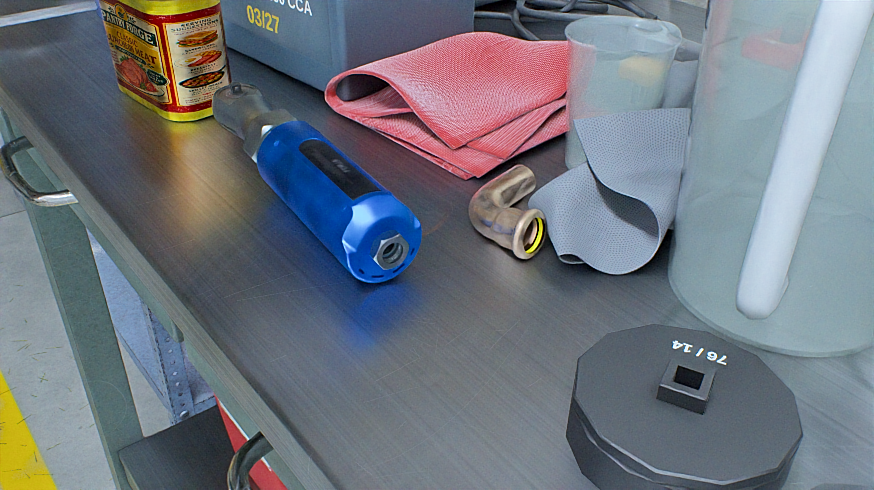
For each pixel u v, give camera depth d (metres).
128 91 0.572
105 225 0.465
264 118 0.463
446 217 0.446
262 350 0.351
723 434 0.279
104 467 1.379
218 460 1.139
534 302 0.382
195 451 1.152
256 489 1.097
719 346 0.318
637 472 0.272
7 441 1.426
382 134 0.531
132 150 0.509
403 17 0.565
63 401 1.508
